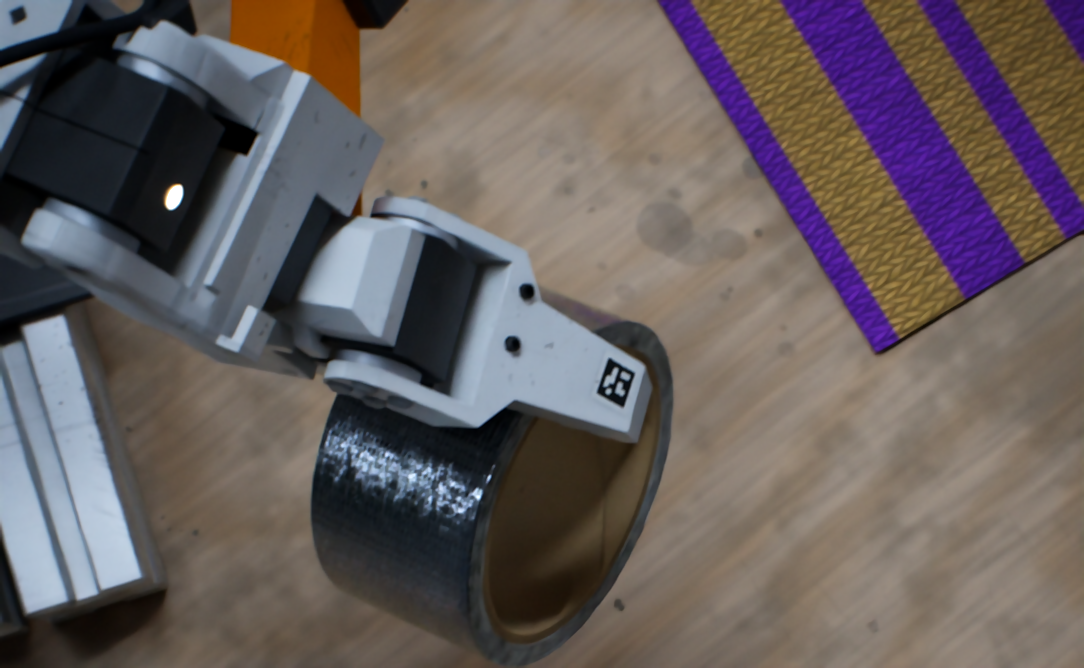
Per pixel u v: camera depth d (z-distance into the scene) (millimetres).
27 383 787
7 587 799
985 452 818
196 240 510
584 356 587
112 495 777
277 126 512
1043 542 816
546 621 655
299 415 819
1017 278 822
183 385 820
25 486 777
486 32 829
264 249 520
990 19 826
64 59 488
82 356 785
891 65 825
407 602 624
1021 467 818
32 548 775
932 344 821
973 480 817
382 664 813
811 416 819
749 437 818
